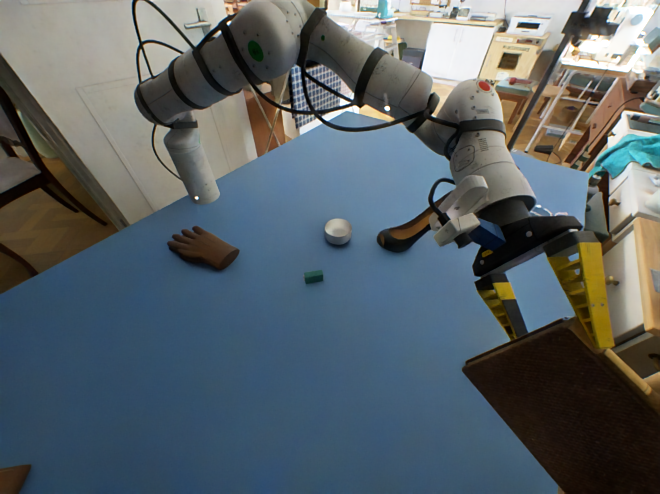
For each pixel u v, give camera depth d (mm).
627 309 602
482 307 581
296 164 1007
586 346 229
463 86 348
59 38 943
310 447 410
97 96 1090
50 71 967
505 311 302
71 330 542
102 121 1139
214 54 418
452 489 377
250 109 1904
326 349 516
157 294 603
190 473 389
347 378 479
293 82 1379
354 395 460
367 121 1295
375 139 1158
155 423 431
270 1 350
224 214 801
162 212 807
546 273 647
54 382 474
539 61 3736
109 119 1154
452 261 673
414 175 955
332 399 456
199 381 475
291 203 839
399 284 623
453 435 421
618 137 1200
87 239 1738
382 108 393
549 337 245
